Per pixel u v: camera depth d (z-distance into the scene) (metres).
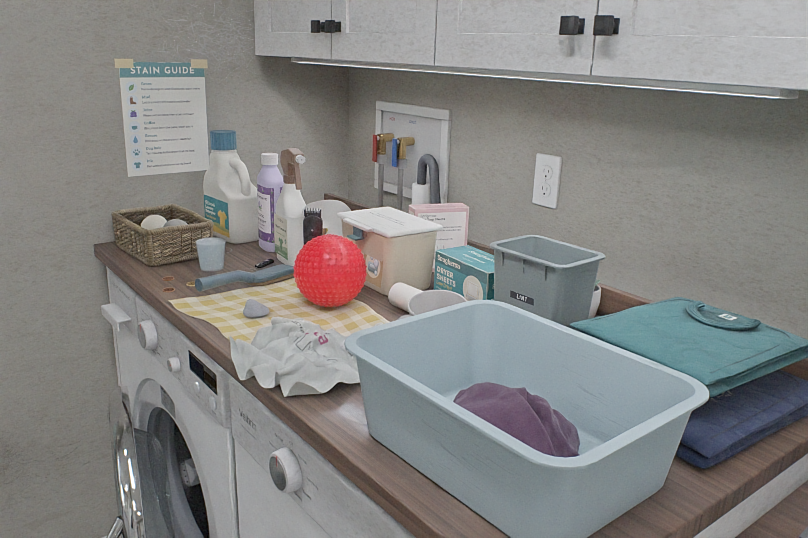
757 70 0.824
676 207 1.296
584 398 0.927
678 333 1.003
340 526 0.957
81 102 1.638
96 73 1.642
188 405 1.417
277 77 1.929
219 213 1.781
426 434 0.802
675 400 0.825
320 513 1.000
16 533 1.807
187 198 1.860
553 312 1.132
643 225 1.358
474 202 1.728
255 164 1.957
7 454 1.742
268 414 1.092
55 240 1.682
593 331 1.011
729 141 1.196
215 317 1.292
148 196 1.794
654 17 0.926
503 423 0.814
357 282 1.315
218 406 1.261
